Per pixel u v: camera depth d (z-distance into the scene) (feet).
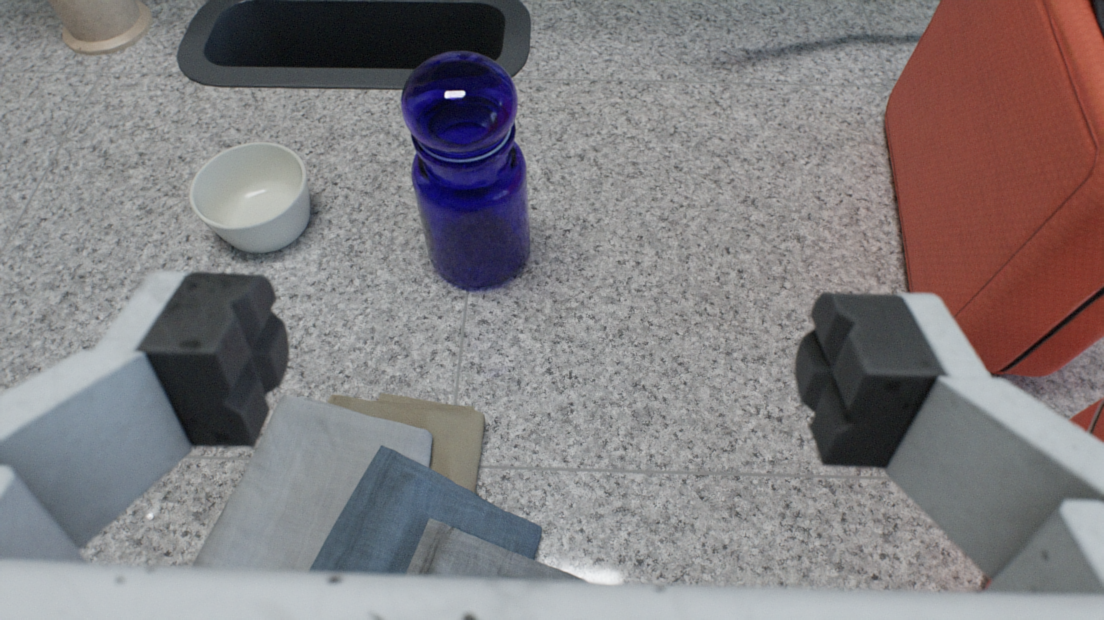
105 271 1.388
